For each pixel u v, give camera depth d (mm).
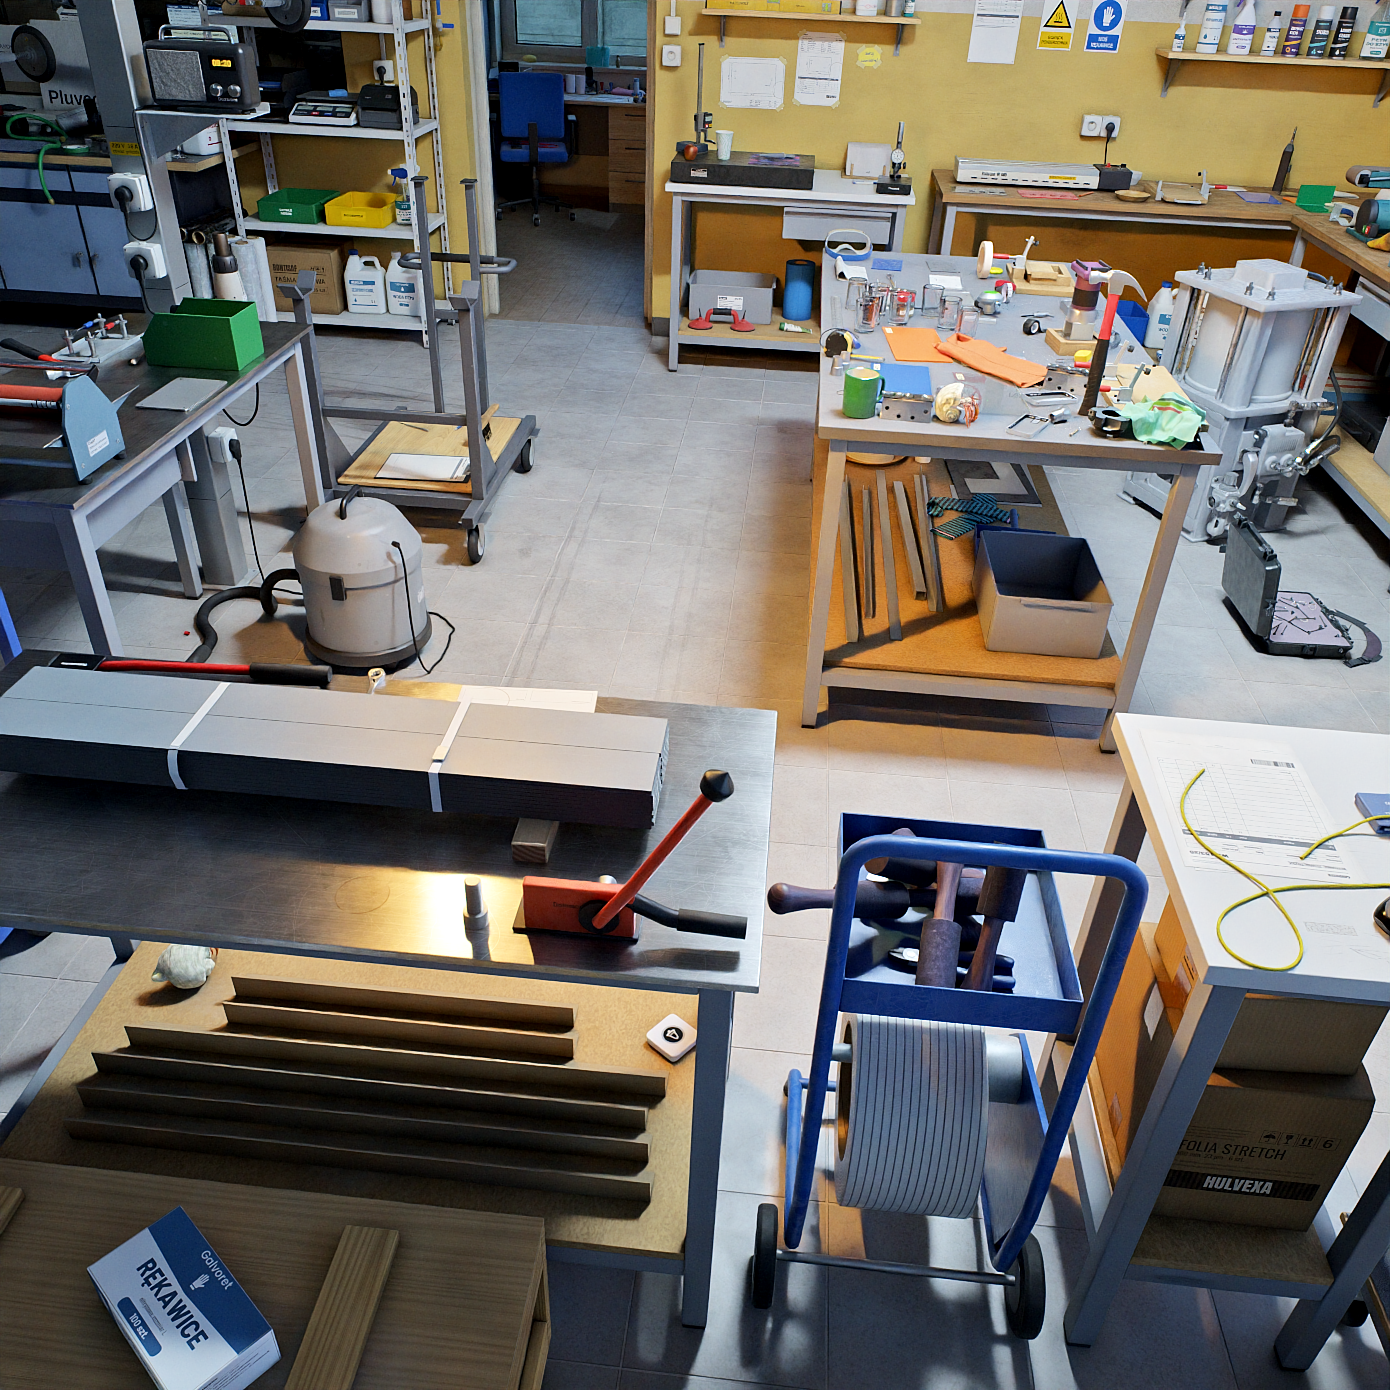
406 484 3879
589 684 3270
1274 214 4884
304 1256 1448
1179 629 3655
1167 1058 1451
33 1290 1401
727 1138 2056
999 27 5185
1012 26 5179
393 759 1476
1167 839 1448
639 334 6104
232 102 2885
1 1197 1478
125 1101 1813
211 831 1488
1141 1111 1681
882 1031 1709
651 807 1455
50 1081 1870
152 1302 1328
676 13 5278
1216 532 4122
